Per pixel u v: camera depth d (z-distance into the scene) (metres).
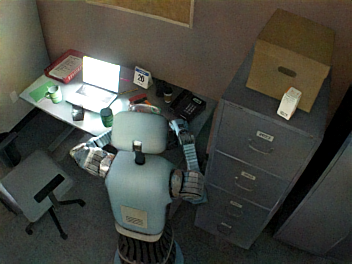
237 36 1.673
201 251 2.070
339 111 1.554
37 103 2.011
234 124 1.293
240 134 1.316
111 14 2.016
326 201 1.564
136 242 1.276
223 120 1.310
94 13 2.085
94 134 1.836
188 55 1.950
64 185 1.878
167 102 2.054
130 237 1.227
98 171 1.092
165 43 1.973
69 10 2.183
